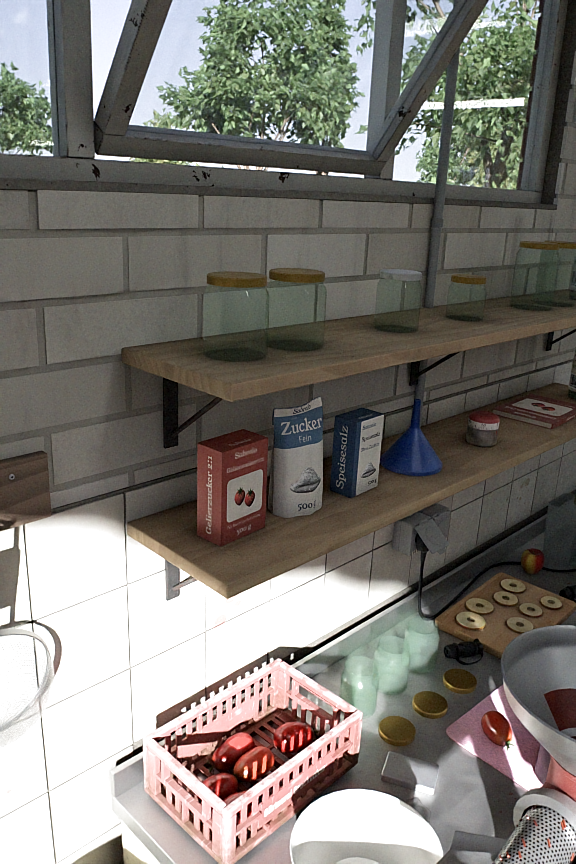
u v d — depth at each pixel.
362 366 0.971
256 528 1.034
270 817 1.067
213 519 0.982
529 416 1.611
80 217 0.882
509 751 1.261
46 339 0.893
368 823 1.059
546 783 0.864
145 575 1.099
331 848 1.038
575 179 1.785
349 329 1.164
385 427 1.454
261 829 1.061
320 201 1.175
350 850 1.045
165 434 1.048
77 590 1.015
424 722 1.329
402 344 1.068
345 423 1.136
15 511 0.896
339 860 1.034
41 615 0.982
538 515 2.157
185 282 1.024
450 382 1.612
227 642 1.278
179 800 1.075
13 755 1.008
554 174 1.741
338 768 1.181
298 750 1.212
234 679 1.319
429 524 1.565
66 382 0.930
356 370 0.964
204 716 1.247
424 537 1.533
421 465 1.272
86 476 0.990
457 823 1.113
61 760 1.074
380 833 1.052
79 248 0.892
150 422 1.044
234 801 0.989
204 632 1.231
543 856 0.763
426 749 1.263
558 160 1.728
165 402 1.033
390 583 1.629
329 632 1.509
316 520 1.079
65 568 0.990
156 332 1.008
